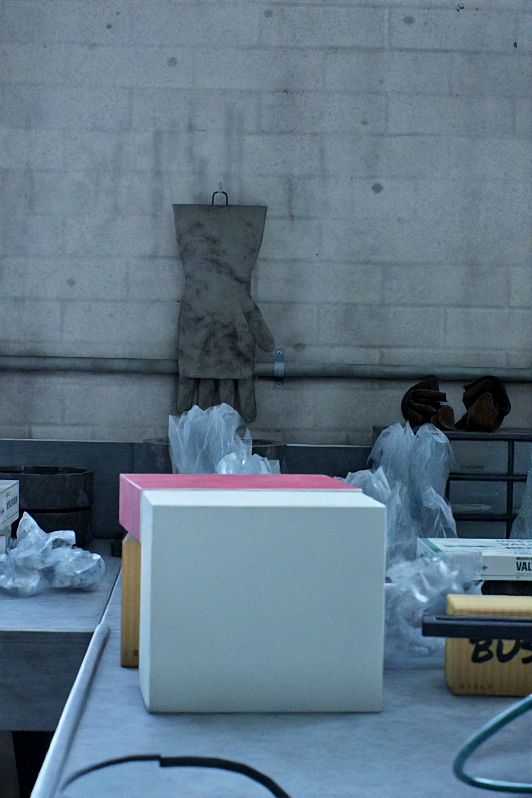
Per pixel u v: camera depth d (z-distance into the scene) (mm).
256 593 1710
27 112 2990
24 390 3009
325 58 2999
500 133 3011
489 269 3020
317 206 3009
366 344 3020
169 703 1704
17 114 2990
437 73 3005
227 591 1706
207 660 1707
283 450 2799
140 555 1914
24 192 2995
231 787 1444
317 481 2019
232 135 3000
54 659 2146
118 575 2620
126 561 1914
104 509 2999
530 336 3027
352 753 1565
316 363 3002
